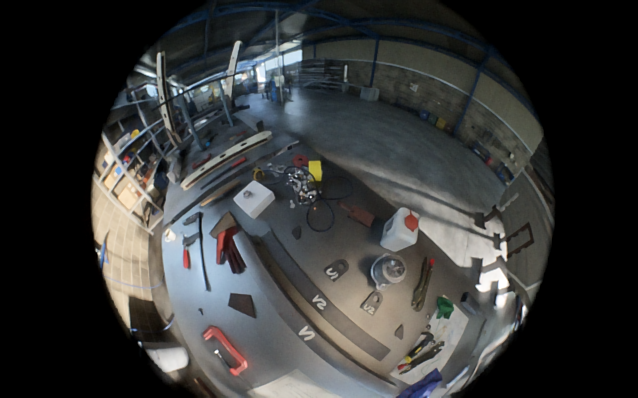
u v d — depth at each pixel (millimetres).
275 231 543
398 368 183
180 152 788
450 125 4351
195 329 219
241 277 412
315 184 665
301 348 274
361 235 544
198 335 207
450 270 414
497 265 664
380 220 589
